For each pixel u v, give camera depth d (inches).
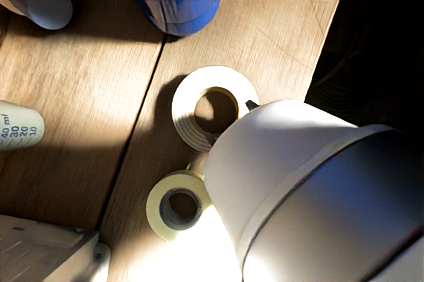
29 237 5.82
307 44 6.75
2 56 6.77
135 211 6.72
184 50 6.75
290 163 2.60
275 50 6.75
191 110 5.98
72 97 6.76
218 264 6.70
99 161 6.75
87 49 6.77
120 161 6.86
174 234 5.96
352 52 21.36
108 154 6.75
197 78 5.98
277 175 2.60
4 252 5.10
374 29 41.51
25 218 6.73
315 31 6.76
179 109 5.98
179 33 6.01
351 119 41.38
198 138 5.97
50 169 6.74
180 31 5.90
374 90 41.03
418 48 41.48
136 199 6.72
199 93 6.11
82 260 5.93
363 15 20.83
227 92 6.34
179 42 6.76
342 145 1.98
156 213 5.96
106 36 6.78
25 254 5.15
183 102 5.98
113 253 6.71
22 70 6.77
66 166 6.75
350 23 21.77
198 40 6.76
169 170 6.73
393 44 41.48
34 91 6.76
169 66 6.75
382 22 41.52
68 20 6.46
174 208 6.72
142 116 6.74
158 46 6.79
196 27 5.90
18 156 6.75
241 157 3.19
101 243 6.68
